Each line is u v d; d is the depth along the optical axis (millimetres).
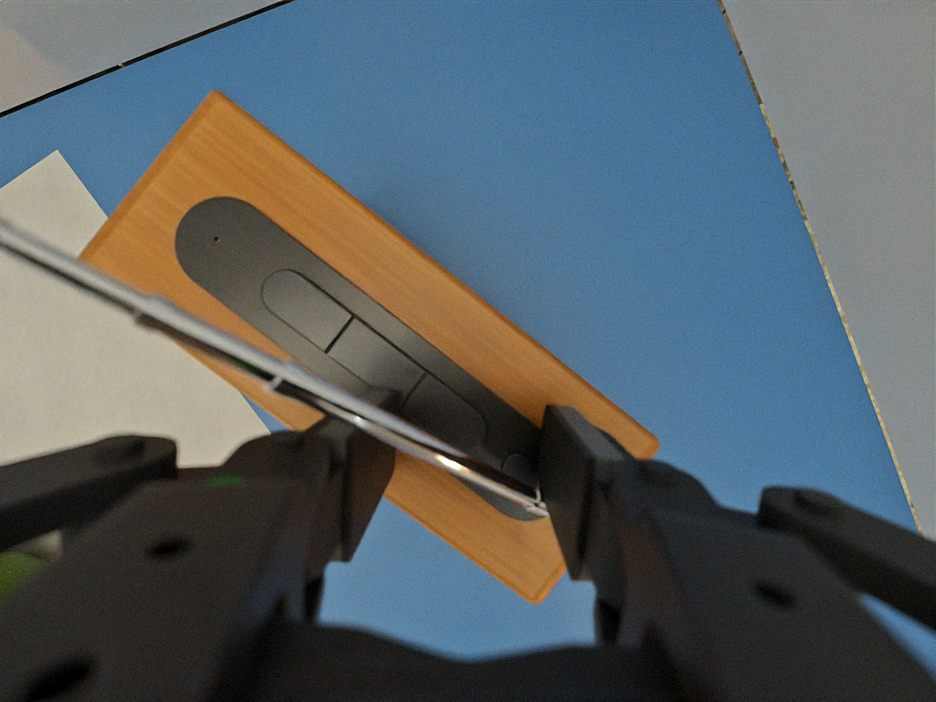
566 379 102
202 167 94
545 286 203
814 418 216
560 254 203
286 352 97
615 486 52
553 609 208
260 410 194
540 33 199
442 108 196
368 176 195
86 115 184
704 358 210
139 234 94
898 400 205
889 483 220
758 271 211
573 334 204
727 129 208
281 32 190
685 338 209
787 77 191
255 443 53
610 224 204
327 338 95
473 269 200
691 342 209
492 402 100
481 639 205
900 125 158
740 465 213
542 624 207
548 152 201
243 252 94
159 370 189
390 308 98
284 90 190
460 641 204
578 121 202
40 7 149
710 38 206
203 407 191
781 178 211
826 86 177
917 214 165
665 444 210
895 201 170
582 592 208
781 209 211
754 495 214
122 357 188
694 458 211
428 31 195
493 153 199
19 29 153
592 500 62
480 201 199
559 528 74
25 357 185
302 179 96
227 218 94
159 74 186
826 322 215
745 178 209
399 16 194
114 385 188
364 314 97
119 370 188
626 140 204
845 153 181
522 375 101
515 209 200
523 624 207
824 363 215
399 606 201
